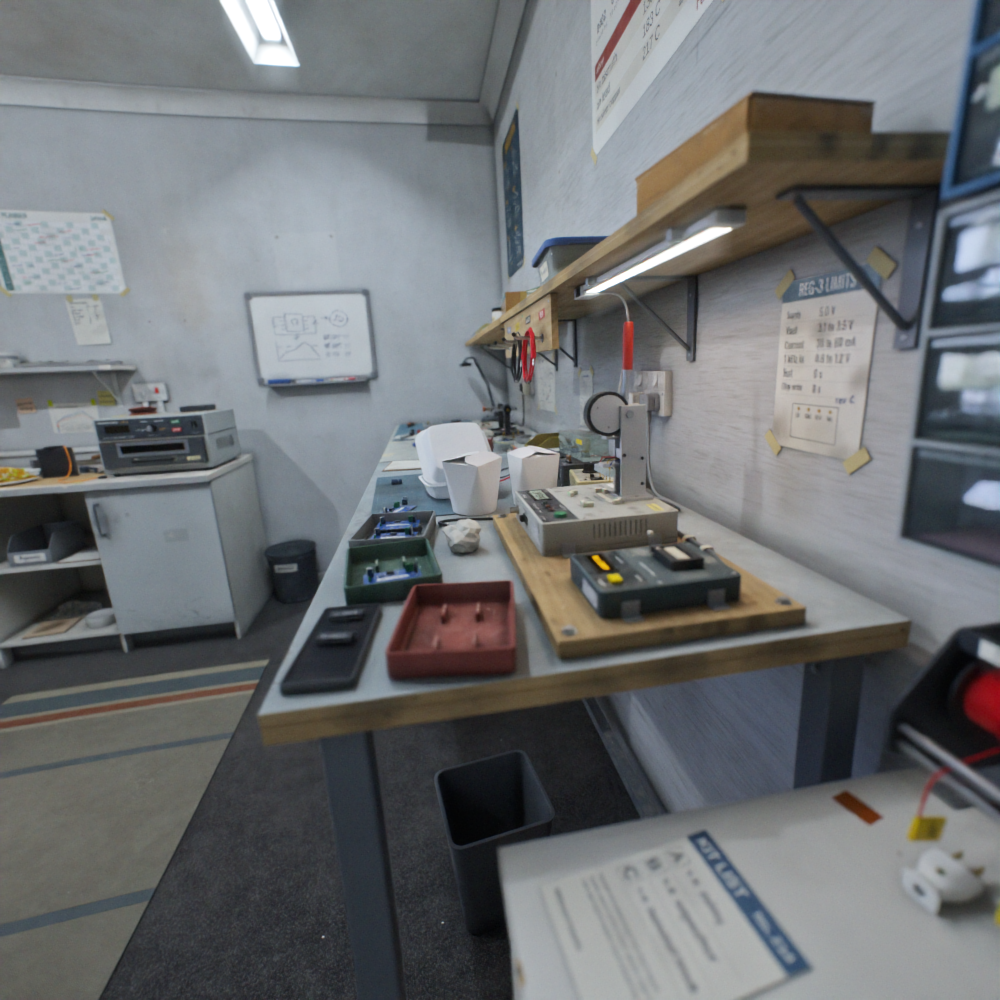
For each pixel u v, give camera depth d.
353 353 2.719
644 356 1.098
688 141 0.523
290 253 2.577
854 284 0.554
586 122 1.308
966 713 0.385
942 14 0.451
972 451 0.307
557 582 0.591
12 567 2.166
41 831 1.378
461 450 1.062
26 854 1.314
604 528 0.682
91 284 2.465
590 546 0.683
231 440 2.501
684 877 0.392
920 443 0.338
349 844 0.477
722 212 0.488
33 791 1.517
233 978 1.015
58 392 2.541
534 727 1.675
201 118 2.397
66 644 2.281
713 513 0.882
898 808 0.445
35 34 1.960
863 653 0.499
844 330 0.572
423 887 1.165
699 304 0.865
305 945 1.062
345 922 1.101
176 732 1.731
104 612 2.380
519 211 2.179
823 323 0.601
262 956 1.048
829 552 0.625
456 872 1.022
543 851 0.420
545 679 0.445
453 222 2.672
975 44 0.293
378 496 1.136
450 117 2.552
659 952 0.343
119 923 1.130
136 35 1.970
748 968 0.333
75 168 2.361
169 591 2.239
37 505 2.458
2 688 2.065
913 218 0.480
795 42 0.611
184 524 2.189
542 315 1.058
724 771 0.916
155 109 2.354
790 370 0.662
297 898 1.157
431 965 1.013
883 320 0.525
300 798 1.433
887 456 0.534
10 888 1.230
